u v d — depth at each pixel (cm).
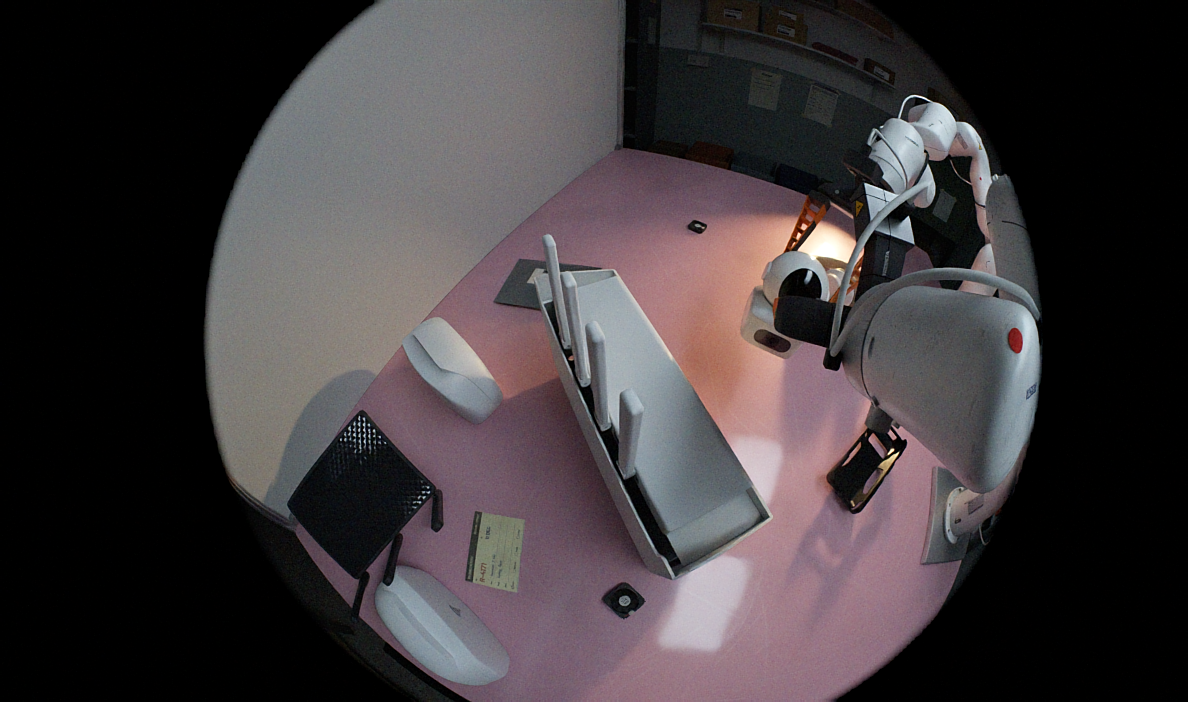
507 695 22.1
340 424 44.9
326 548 26.1
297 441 34.8
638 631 30.6
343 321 41.9
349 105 26.5
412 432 46.2
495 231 72.9
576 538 38.5
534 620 31.0
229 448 16.5
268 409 28.3
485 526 38.2
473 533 37.4
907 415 10.4
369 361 49.6
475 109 50.5
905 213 15.4
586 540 38.4
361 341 46.8
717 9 123.7
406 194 45.8
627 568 36.2
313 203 29.3
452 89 42.9
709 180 98.8
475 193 61.7
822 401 51.0
